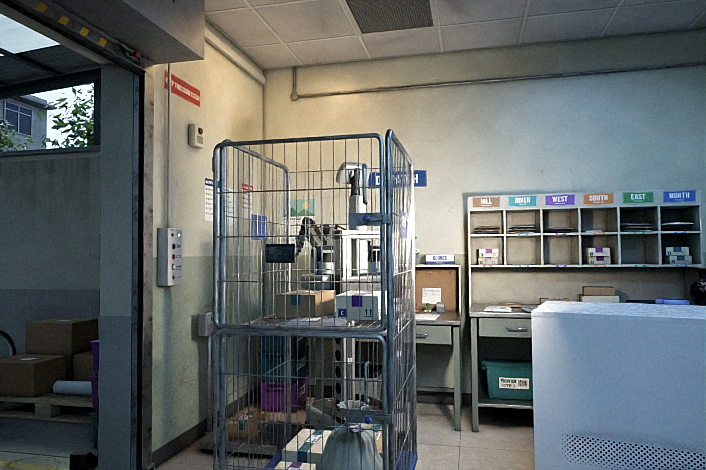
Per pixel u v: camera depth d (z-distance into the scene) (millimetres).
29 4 2065
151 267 2808
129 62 2615
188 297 3302
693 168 3767
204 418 3473
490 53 4125
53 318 4610
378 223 1907
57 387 3924
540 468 2532
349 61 4380
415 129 4242
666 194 3504
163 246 2968
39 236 5053
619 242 3561
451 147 4171
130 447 2721
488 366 3607
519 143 4051
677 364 2278
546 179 3996
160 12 2432
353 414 1904
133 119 2788
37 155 5090
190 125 3329
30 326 4317
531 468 2881
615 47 3915
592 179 3921
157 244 2979
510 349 4015
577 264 3686
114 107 2812
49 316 4995
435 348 4146
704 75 3771
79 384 3909
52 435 3476
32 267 5059
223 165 2087
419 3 3382
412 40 3968
